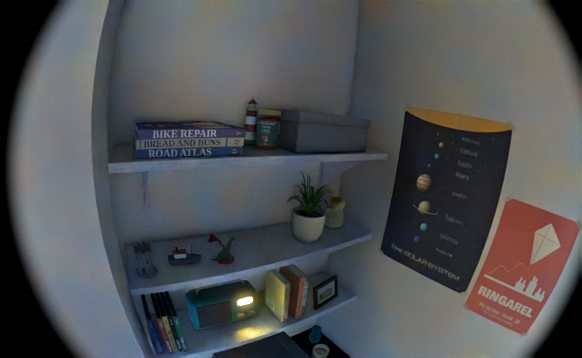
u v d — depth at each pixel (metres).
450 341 0.750
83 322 0.372
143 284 0.563
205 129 0.600
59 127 0.310
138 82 0.651
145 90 0.671
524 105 0.567
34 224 0.294
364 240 1.038
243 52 0.825
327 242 0.958
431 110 0.846
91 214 0.379
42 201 0.305
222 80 0.811
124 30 0.573
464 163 0.758
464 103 0.741
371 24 1.015
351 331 1.195
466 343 0.691
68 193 0.342
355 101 1.134
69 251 0.352
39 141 0.286
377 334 1.055
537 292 0.503
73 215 0.354
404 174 0.956
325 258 1.315
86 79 0.325
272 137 0.776
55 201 0.325
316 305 1.012
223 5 0.733
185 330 0.780
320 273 1.299
